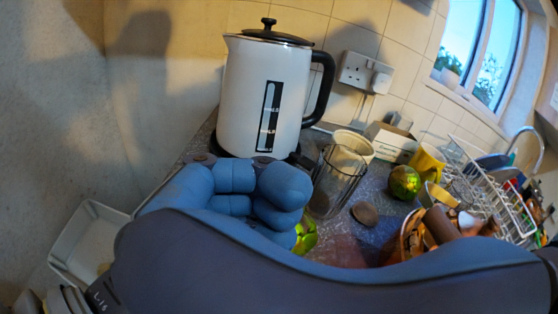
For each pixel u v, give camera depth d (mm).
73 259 362
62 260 325
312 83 490
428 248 141
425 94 445
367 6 339
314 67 463
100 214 508
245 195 74
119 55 475
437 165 301
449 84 446
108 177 635
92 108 487
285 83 243
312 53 280
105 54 469
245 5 380
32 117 248
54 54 264
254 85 243
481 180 330
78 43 335
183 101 570
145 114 612
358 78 431
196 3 385
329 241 244
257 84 241
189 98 563
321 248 234
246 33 243
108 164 627
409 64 405
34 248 240
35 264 227
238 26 416
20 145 218
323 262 217
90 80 442
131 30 425
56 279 298
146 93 560
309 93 509
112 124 615
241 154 301
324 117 548
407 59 399
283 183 58
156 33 436
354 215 278
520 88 337
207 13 403
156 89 549
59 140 365
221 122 302
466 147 518
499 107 512
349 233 257
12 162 193
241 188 66
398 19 339
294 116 283
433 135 521
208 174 60
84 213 461
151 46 461
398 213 299
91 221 489
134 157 754
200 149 357
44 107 285
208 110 583
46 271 264
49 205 330
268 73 232
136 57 482
